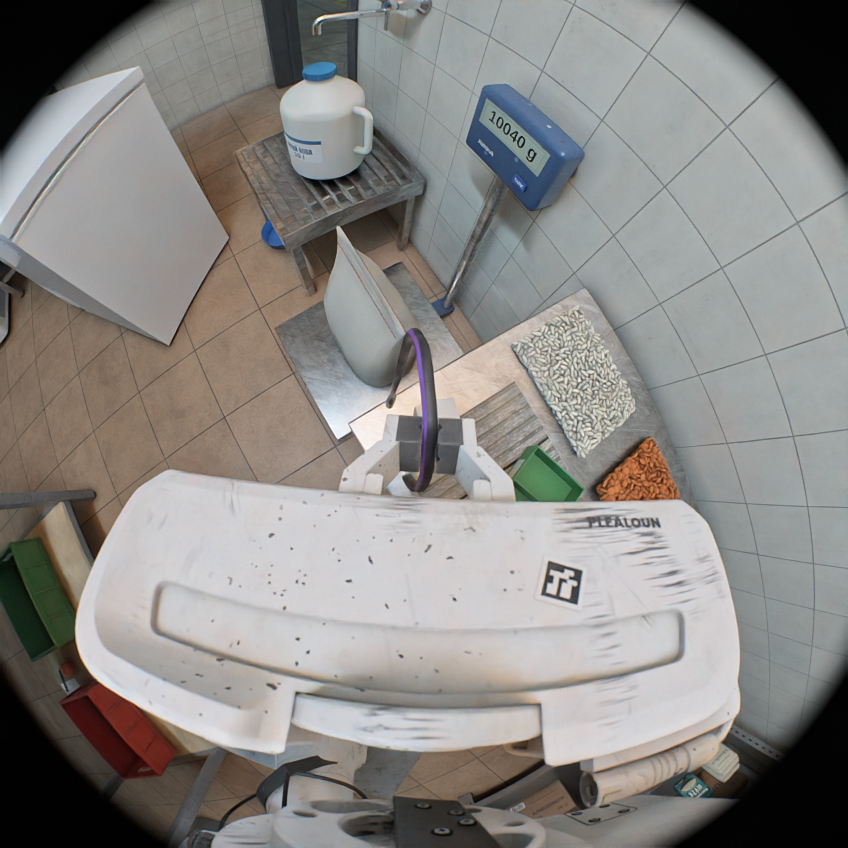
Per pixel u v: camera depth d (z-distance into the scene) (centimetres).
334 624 7.0
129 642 5.1
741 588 54.0
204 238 100.4
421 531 8.8
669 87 22.9
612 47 24.1
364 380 99.5
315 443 112.0
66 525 74.7
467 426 13.2
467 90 52.1
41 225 36.1
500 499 10.5
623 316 59.2
